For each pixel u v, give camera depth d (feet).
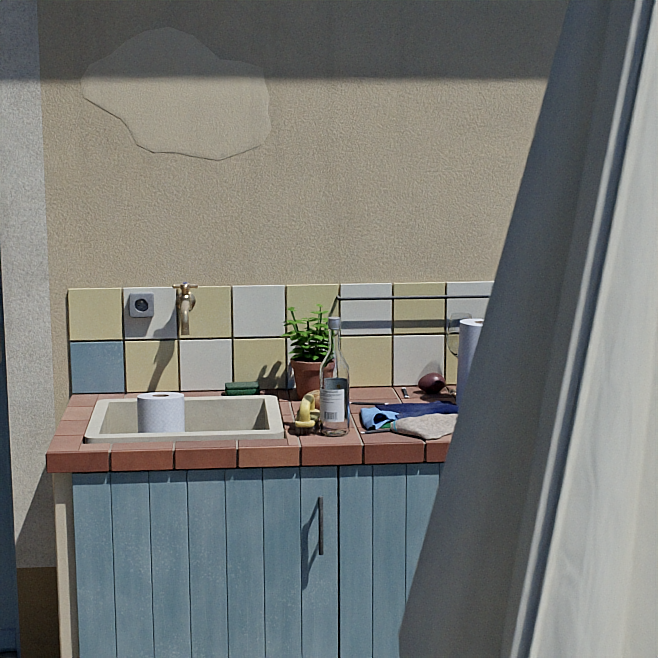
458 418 4.027
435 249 12.728
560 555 3.339
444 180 12.616
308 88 12.353
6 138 12.197
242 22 12.195
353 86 12.385
